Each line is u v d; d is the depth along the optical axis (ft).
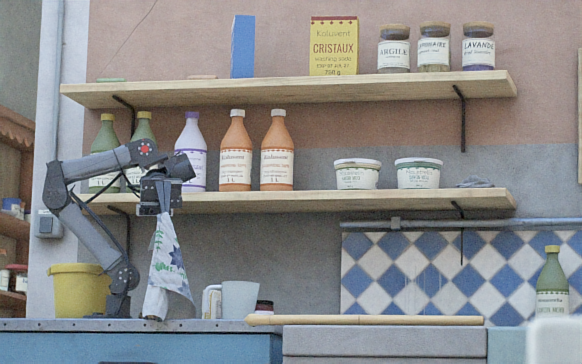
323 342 12.973
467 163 14.984
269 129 15.086
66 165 14.173
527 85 14.967
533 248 14.674
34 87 25.386
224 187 15.003
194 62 15.770
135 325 13.639
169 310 13.798
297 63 15.522
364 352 12.883
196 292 15.394
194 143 15.177
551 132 14.848
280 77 14.803
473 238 14.815
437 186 14.625
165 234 13.655
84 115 15.945
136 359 13.621
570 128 14.813
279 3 15.660
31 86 25.277
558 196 14.742
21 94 24.916
